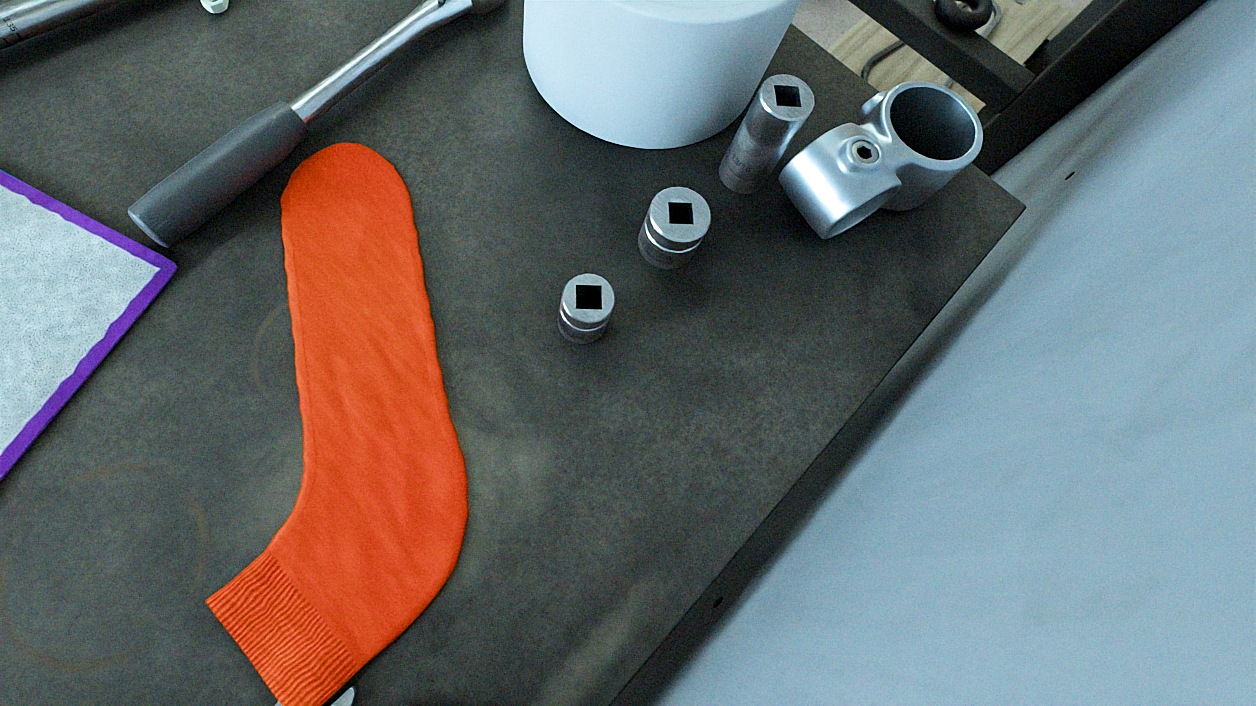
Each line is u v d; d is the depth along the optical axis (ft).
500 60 1.398
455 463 1.097
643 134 1.304
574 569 1.066
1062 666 0.465
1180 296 0.737
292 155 1.277
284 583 1.014
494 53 1.403
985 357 1.100
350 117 1.318
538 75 1.336
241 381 1.122
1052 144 2.217
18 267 1.131
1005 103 2.641
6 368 1.072
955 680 0.543
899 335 1.260
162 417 1.090
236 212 1.227
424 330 1.170
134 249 1.166
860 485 1.104
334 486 1.068
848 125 1.217
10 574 0.994
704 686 0.968
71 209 1.183
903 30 2.742
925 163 1.205
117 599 0.995
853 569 0.869
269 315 1.165
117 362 1.114
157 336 1.135
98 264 1.146
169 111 1.287
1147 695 0.397
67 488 1.041
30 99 1.269
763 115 1.131
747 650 0.944
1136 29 2.156
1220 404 0.545
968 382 1.072
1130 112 1.650
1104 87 2.269
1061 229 1.330
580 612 1.045
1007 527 0.656
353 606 1.011
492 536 1.073
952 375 1.165
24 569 0.998
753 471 1.146
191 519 1.042
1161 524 0.495
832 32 5.421
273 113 1.210
